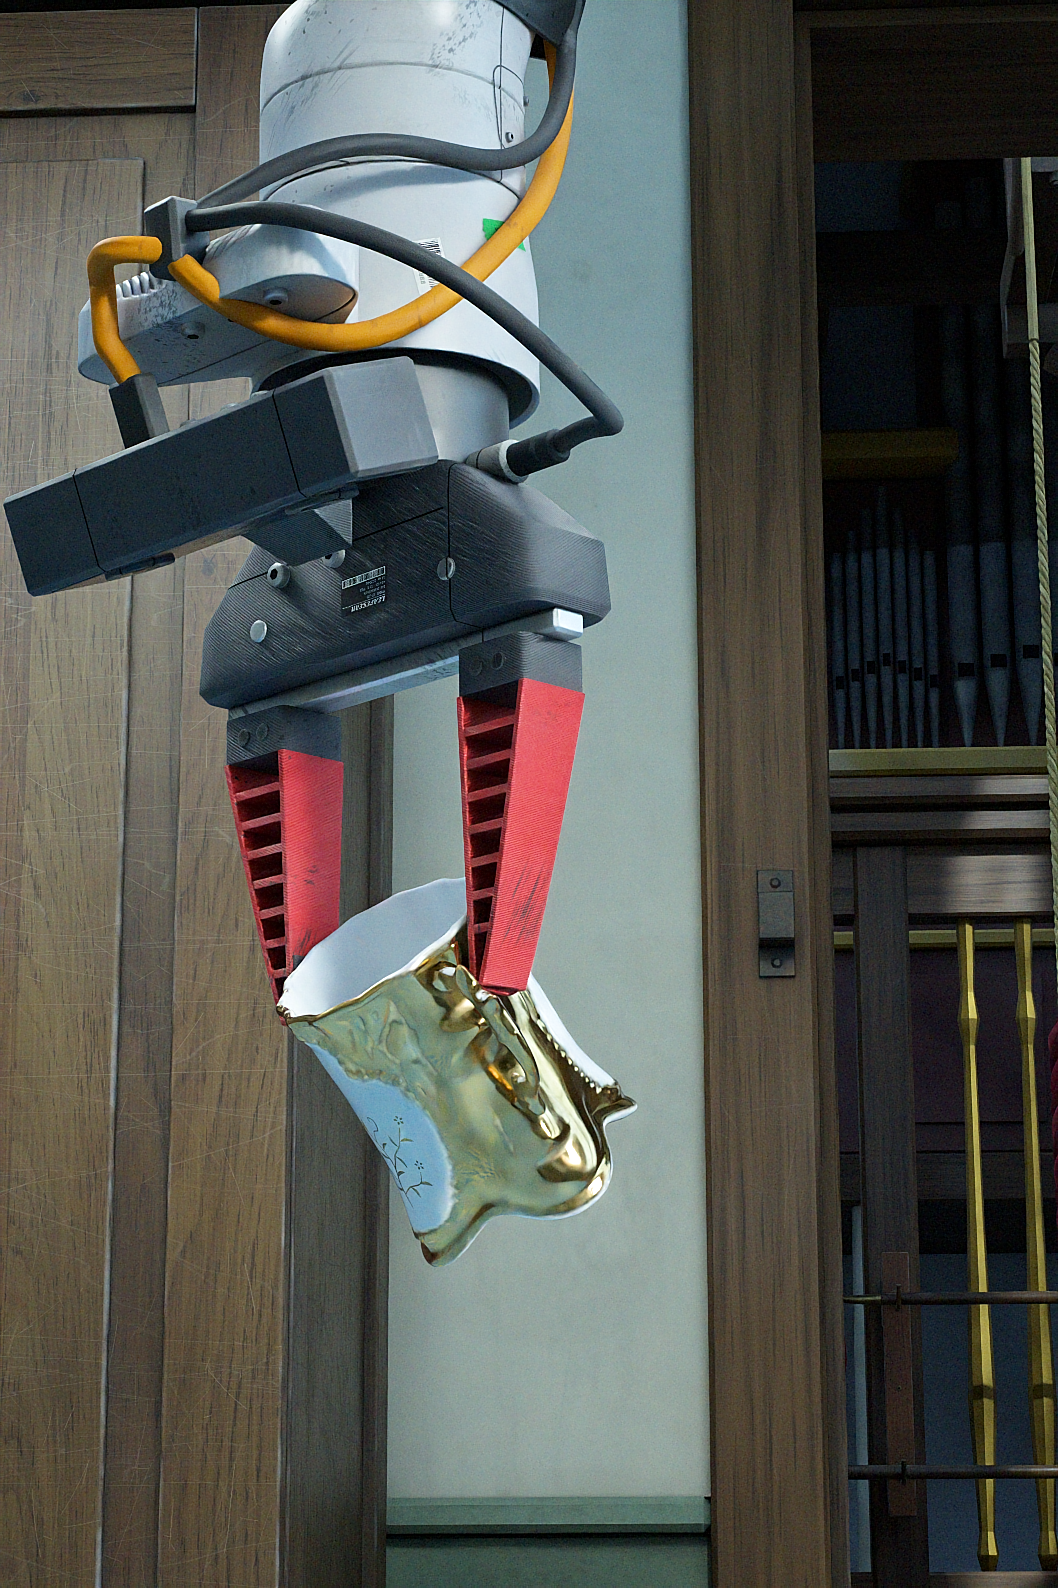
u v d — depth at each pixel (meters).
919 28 2.466
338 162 0.852
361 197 0.846
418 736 2.286
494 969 0.803
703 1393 2.160
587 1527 2.137
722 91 2.385
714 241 2.355
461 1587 2.145
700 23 2.400
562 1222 2.194
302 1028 0.818
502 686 0.810
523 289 0.860
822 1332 2.156
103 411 1.804
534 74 2.410
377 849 2.184
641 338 2.353
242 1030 1.708
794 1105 2.193
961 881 6.285
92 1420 1.664
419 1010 0.805
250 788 0.879
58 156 1.852
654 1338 2.171
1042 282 6.250
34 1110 1.707
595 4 2.422
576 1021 2.228
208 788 1.743
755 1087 2.198
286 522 0.831
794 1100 2.194
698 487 2.310
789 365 2.328
